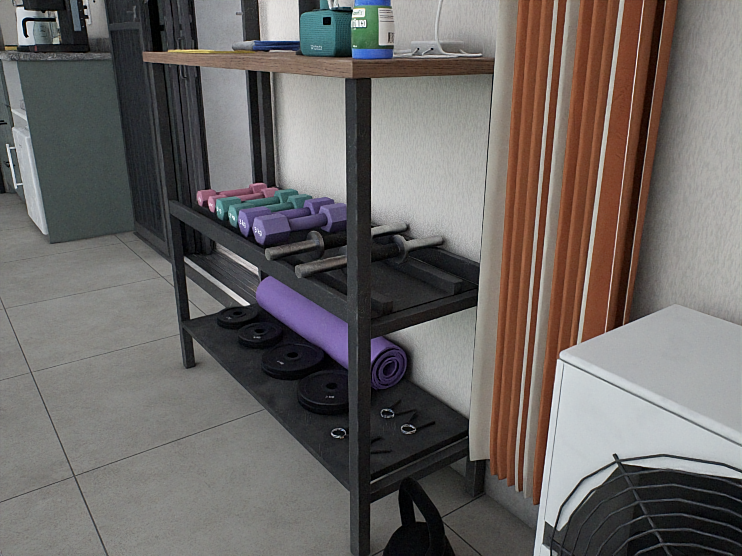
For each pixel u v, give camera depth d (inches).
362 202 38.31
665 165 36.21
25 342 82.61
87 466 58.50
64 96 117.11
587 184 36.46
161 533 50.55
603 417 28.35
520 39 37.24
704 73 33.42
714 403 25.38
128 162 124.30
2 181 162.99
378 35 36.65
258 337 67.74
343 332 62.25
